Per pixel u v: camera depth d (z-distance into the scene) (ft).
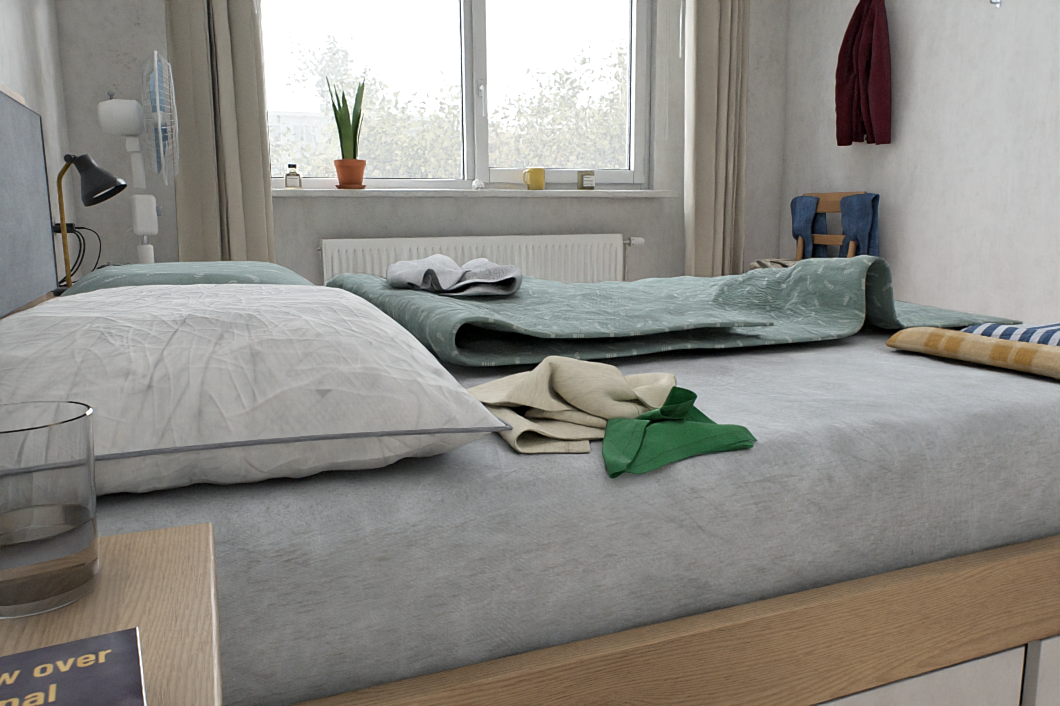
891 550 2.975
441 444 2.453
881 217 11.747
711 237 12.198
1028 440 3.177
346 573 2.209
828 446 2.852
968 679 3.046
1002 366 3.932
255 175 9.704
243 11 9.394
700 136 11.989
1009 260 9.929
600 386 2.937
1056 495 3.273
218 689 1.176
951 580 2.918
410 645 2.314
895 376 3.879
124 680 1.032
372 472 2.490
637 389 3.030
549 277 11.986
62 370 2.239
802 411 3.216
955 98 10.474
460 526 2.320
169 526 2.109
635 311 4.879
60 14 9.516
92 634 1.327
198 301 2.990
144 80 8.631
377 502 2.294
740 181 12.185
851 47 11.611
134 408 2.213
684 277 8.307
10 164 4.961
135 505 2.221
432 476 2.452
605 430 2.777
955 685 3.024
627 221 12.713
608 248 12.277
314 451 2.321
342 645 2.233
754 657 2.622
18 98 6.065
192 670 1.220
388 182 11.381
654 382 3.283
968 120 10.321
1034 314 9.678
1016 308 9.887
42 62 8.362
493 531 2.359
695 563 2.645
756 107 13.283
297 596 2.163
